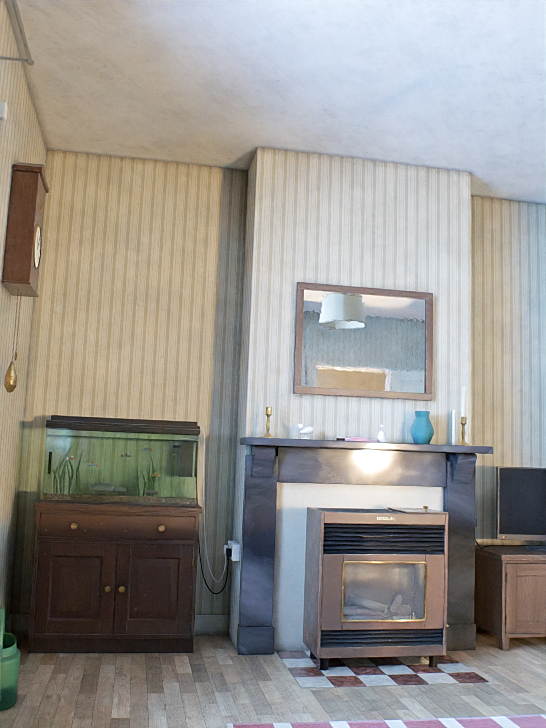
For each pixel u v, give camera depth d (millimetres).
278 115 3659
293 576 3784
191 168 4321
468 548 3932
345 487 3893
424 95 3393
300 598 3777
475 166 4190
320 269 4027
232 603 3955
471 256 4598
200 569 4052
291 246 4011
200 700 2921
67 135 3972
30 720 2610
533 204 4730
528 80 3210
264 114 3653
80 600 3531
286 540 3800
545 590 3947
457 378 4103
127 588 3579
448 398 4078
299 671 3362
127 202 4223
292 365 3931
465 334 4145
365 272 4075
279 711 2828
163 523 3650
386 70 3186
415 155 4076
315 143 3973
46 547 3530
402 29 2870
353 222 4098
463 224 4227
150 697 2931
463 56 3044
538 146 3883
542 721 2768
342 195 4105
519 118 3575
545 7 2677
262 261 3970
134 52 3112
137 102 3568
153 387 4124
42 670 3220
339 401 3957
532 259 4679
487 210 4659
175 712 2771
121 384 4092
